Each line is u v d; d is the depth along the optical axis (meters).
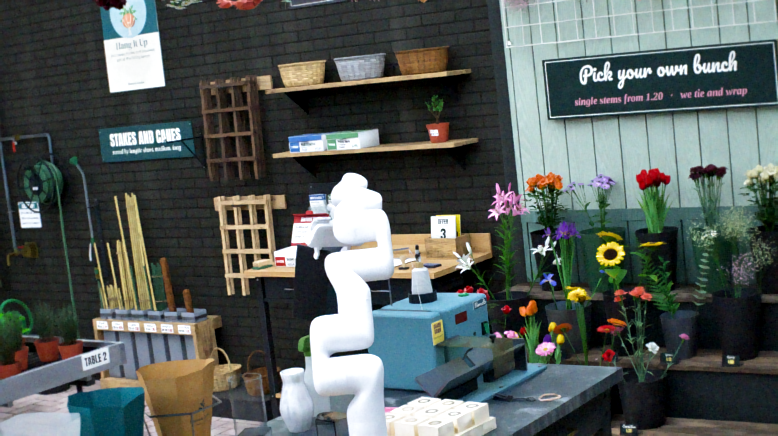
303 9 7.090
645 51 5.936
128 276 8.092
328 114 7.115
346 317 3.141
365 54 6.902
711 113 5.849
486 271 6.699
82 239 8.481
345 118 7.053
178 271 8.004
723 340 5.471
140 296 8.065
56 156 8.410
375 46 6.856
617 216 6.212
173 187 7.903
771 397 5.296
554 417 3.647
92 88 8.178
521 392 3.859
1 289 9.095
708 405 5.469
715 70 5.756
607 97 6.089
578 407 3.858
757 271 5.616
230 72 7.475
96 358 5.658
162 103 7.836
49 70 8.392
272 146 7.387
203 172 7.735
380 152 6.957
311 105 7.173
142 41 7.839
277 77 7.279
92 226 8.400
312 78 6.915
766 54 5.605
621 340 5.643
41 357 5.899
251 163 7.501
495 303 5.840
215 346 7.806
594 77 6.110
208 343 7.756
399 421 3.425
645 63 5.947
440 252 6.577
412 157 6.843
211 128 7.562
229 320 7.822
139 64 7.887
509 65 6.413
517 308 6.057
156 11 7.737
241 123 7.493
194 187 7.800
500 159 6.535
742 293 5.571
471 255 6.203
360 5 6.866
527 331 5.725
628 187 6.155
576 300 5.584
